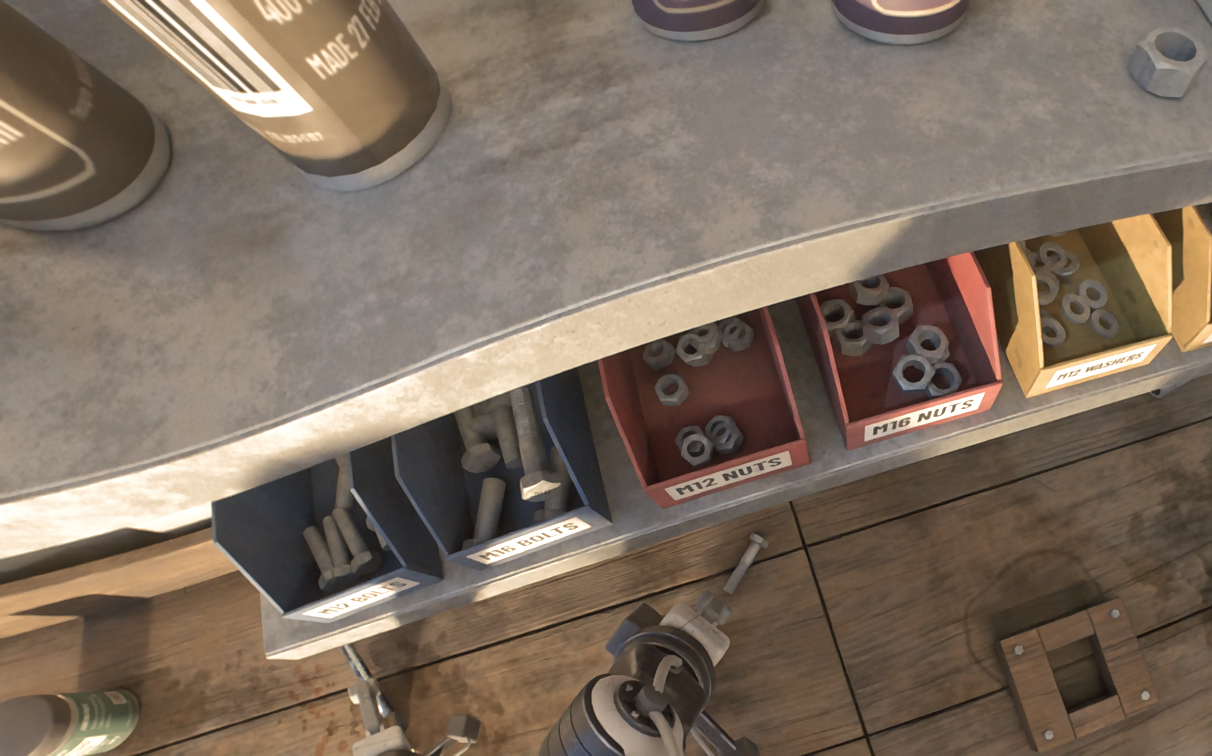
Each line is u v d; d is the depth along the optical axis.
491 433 0.418
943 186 0.197
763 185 0.197
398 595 0.402
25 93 0.175
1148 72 0.202
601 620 0.659
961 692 0.640
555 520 0.375
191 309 0.189
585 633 0.655
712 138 0.203
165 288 0.192
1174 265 0.420
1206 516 0.683
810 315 0.392
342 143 0.184
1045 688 0.613
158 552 0.587
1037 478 0.695
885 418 0.392
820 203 0.195
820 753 0.626
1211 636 0.650
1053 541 0.678
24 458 0.175
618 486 0.423
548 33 0.220
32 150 0.179
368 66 0.173
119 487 0.180
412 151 0.200
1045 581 0.667
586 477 0.388
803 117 0.205
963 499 0.690
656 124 0.205
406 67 0.185
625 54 0.215
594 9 0.223
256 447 0.184
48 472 0.175
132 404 0.180
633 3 0.209
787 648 0.652
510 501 0.417
